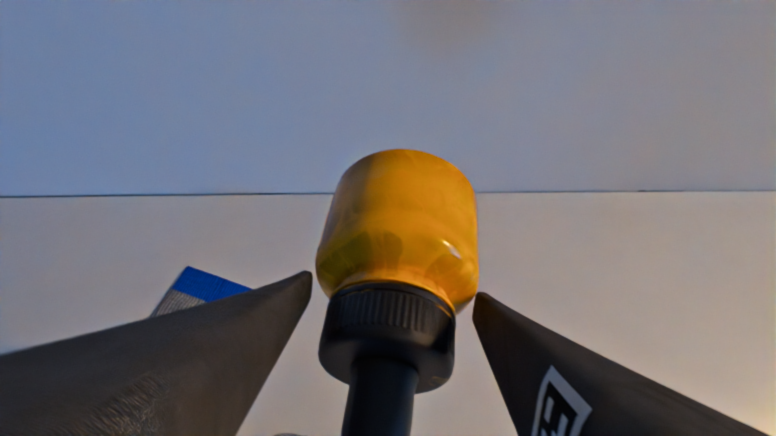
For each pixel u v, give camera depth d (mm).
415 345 99
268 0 238
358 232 114
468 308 317
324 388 286
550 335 84
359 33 255
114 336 55
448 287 118
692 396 280
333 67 275
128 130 318
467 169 356
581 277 331
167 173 358
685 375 288
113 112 303
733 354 295
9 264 342
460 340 304
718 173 360
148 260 343
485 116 309
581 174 361
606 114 307
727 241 348
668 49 263
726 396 280
